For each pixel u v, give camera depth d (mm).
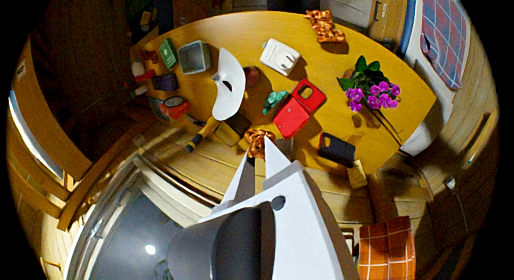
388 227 102
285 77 234
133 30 402
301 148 363
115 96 611
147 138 476
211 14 589
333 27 122
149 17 319
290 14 134
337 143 284
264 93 279
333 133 283
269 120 332
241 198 91
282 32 166
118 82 592
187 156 425
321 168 397
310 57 184
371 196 284
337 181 373
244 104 321
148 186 324
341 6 307
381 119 190
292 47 182
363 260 98
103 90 454
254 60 227
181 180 343
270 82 254
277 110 301
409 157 413
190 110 411
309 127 301
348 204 295
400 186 251
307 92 239
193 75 297
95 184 199
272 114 315
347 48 138
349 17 339
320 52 168
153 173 299
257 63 230
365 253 108
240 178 111
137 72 287
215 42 213
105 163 268
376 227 131
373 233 127
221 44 215
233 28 182
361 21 312
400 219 83
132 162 318
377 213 218
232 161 430
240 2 492
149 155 398
